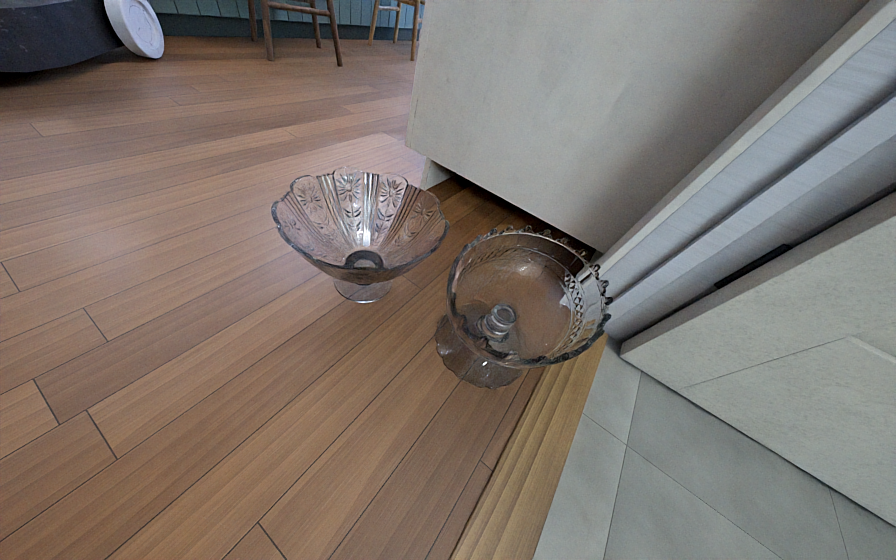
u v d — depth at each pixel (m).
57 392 0.338
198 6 1.235
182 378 0.373
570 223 0.598
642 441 0.438
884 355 0.321
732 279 0.389
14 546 0.258
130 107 0.791
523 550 0.322
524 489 0.362
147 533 0.278
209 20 1.309
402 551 0.305
